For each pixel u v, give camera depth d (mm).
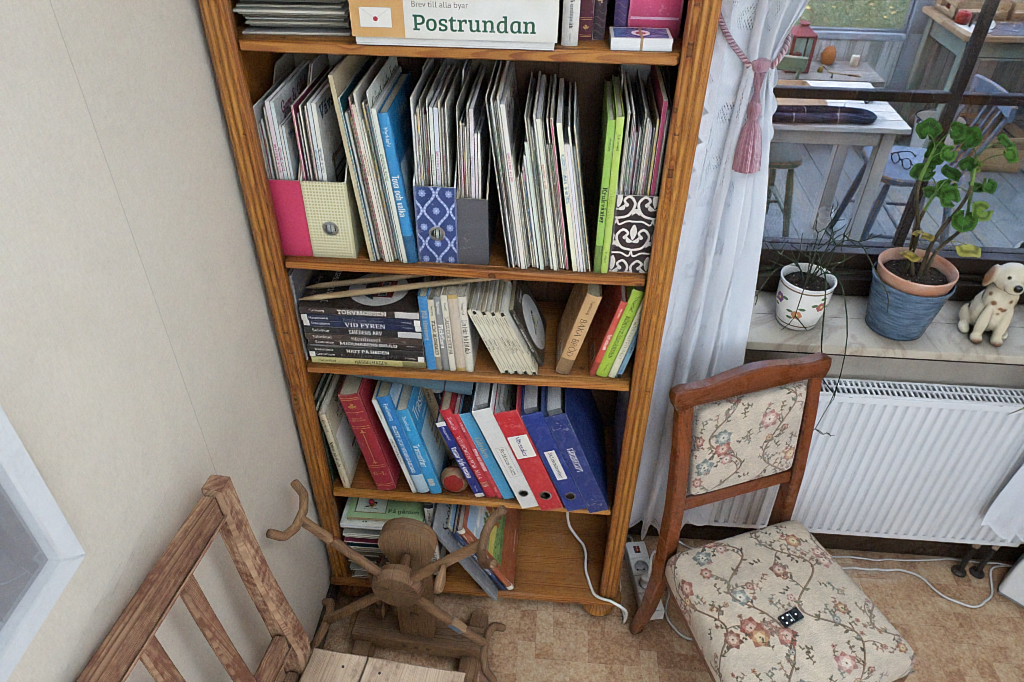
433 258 1319
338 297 1407
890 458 1791
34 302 779
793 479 1619
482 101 1279
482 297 1409
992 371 1713
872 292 1582
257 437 1407
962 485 1832
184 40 1055
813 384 1500
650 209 1224
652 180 1200
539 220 1259
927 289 1482
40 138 774
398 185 1228
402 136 1240
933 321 1645
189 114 1081
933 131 1362
